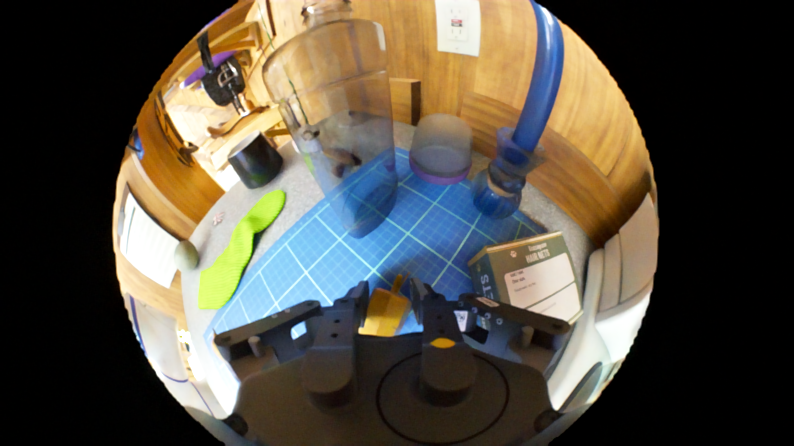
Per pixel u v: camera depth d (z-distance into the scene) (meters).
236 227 0.182
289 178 0.233
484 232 0.151
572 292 0.069
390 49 0.188
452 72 0.170
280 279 0.145
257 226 0.173
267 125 0.637
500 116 0.154
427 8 0.076
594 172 0.080
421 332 0.052
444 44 0.129
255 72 0.632
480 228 0.154
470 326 0.067
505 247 0.100
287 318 0.056
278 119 0.659
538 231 0.142
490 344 0.050
